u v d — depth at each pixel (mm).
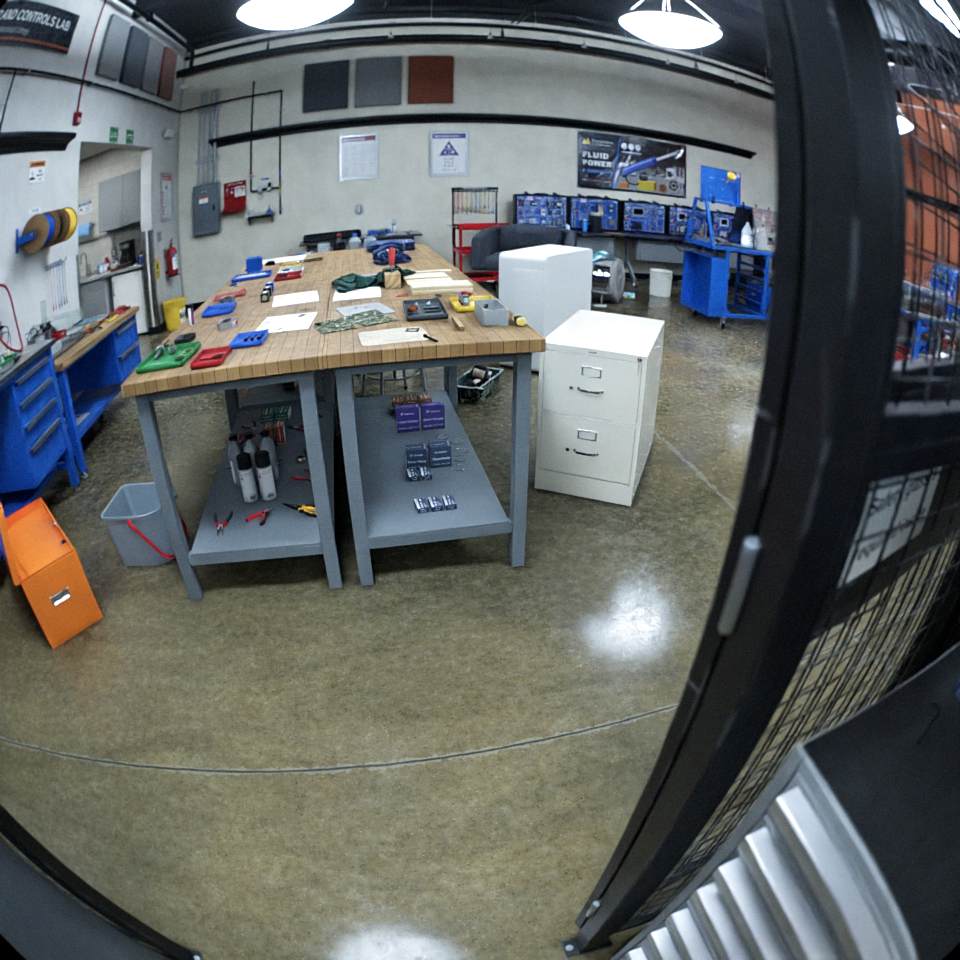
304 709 1643
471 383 3844
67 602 1738
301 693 1701
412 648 1911
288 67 5865
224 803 1279
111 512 2179
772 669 429
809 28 216
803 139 286
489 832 1282
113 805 1155
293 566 2293
